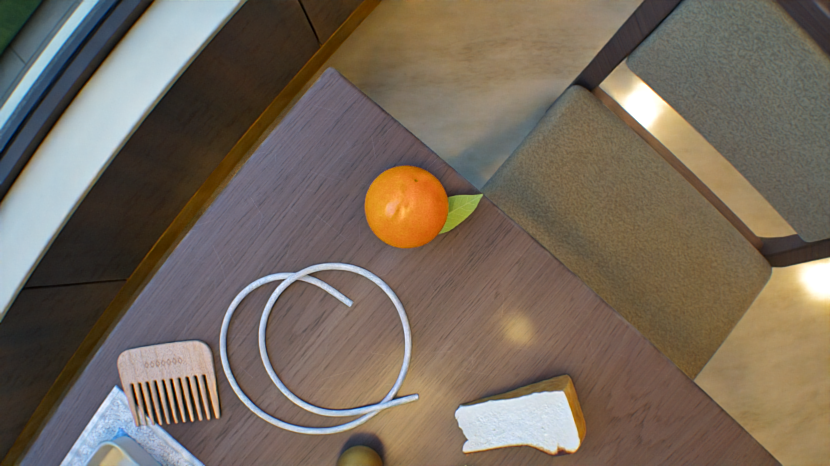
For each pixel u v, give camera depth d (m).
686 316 1.023
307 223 0.735
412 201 0.657
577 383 0.732
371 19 1.495
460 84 1.492
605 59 0.945
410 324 0.733
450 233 0.735
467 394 0.732
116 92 0.921
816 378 1.479
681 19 0.749
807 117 0.709
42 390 1.342
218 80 1.087
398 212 0.658
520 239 0.735
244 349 0.732
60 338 1.247
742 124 0.822
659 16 0.781
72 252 1.042
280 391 0.731
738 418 1.477
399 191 0.659
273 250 0.735
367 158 0.737
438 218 0.672
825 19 0.579
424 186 0.666
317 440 0.730
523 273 0.734
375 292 0.734
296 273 0.723
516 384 0.732
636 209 1.026
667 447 0.730
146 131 0.989
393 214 0.659
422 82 1.492
